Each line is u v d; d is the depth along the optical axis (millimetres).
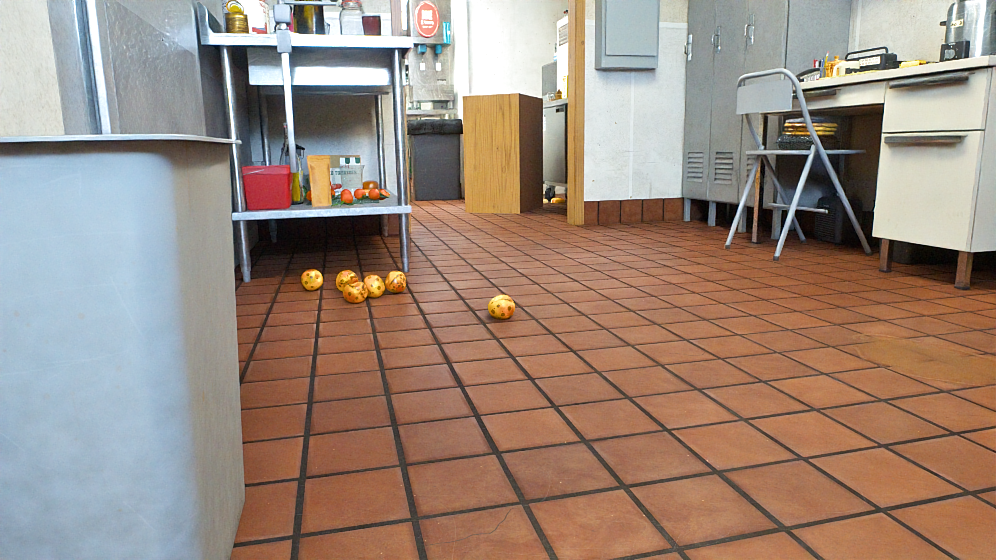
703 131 3797
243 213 2349
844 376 1327
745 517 833
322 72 2531
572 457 1005
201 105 2081
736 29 3421
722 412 1162
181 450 574
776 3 3100
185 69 1875
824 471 947
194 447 593
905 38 2849
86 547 560
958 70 2021
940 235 2109
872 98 2345
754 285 2206
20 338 508
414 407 1212
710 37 3661
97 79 1198
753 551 761
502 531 813
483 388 1303
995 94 1937
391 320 1838
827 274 2365
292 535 814
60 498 545
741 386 1286
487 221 4302
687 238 3348
